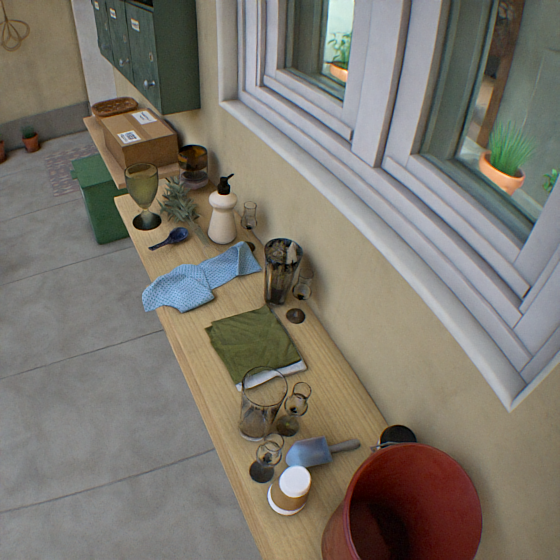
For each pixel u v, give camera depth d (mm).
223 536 1336
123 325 2006
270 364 795
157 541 1352
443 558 423
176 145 1360
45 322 2072
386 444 512
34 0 2552
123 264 2281
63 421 1707
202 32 936
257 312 893
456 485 448
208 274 981
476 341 462
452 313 498
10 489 1527
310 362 800
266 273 849
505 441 408
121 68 1383
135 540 1362
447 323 495
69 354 1929
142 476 1520
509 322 429
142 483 1502
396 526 562
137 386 1782
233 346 837
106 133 1462
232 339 849
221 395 779
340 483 635
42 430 1688
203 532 1355
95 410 1727
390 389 664
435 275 546
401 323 597
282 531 600
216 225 1014
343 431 696
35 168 3114
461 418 493
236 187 1086
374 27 494
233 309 911
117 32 1267
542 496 341
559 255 330
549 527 324
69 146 3291
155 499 1456
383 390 686
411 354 588
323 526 593
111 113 1612
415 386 592
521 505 378
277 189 877
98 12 1427
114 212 2261
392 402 665
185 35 961
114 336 1969
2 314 2141
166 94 1075
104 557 1331
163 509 1428
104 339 1964
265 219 981
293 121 814
